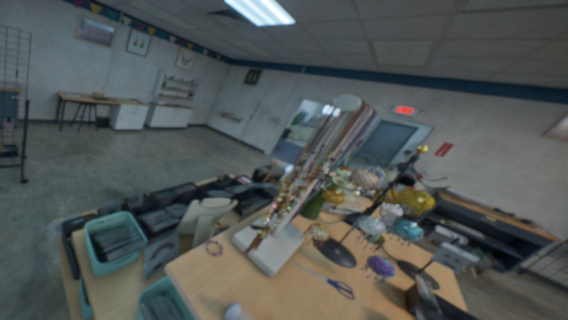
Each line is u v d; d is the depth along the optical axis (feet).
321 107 27.576
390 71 11.130
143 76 14.819
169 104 16.977
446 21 5.255
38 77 10.988
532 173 8.205
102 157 9.639
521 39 5.271
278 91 16.277
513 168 8.520
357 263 2.273
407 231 1.933
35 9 9.610
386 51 8.364
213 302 1.507
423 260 3.948
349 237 2.732
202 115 21.251
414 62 8.883
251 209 3.868
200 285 1.610
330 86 13.602
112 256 2.308
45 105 11.857
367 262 1.975
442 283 3.438
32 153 8.544
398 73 11.164
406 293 3.008
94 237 2.599
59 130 11.443
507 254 8.158
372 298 2.819
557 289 7.687
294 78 15.384
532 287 7.450
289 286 1.787
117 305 2.037
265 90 17.128
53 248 4.699
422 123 10.445
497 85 8.886
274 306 1.583
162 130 16.669
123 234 2.516
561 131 7.781
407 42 7.058
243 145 17.972
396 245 4.241
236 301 1.553
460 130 9.571
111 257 2.095
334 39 8.356
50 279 4.056
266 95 17.040
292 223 2.745
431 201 1.695
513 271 8.198
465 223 9.282
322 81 13.970
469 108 9.408
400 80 11.136
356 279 2.042
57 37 10.638
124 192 7.383
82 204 6.299
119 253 2.157
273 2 6.450
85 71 12.272
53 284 3.983
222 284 1.661
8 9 9.078
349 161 21.696
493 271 7.875
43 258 4.426
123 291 2.176
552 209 7.872
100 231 2.866
